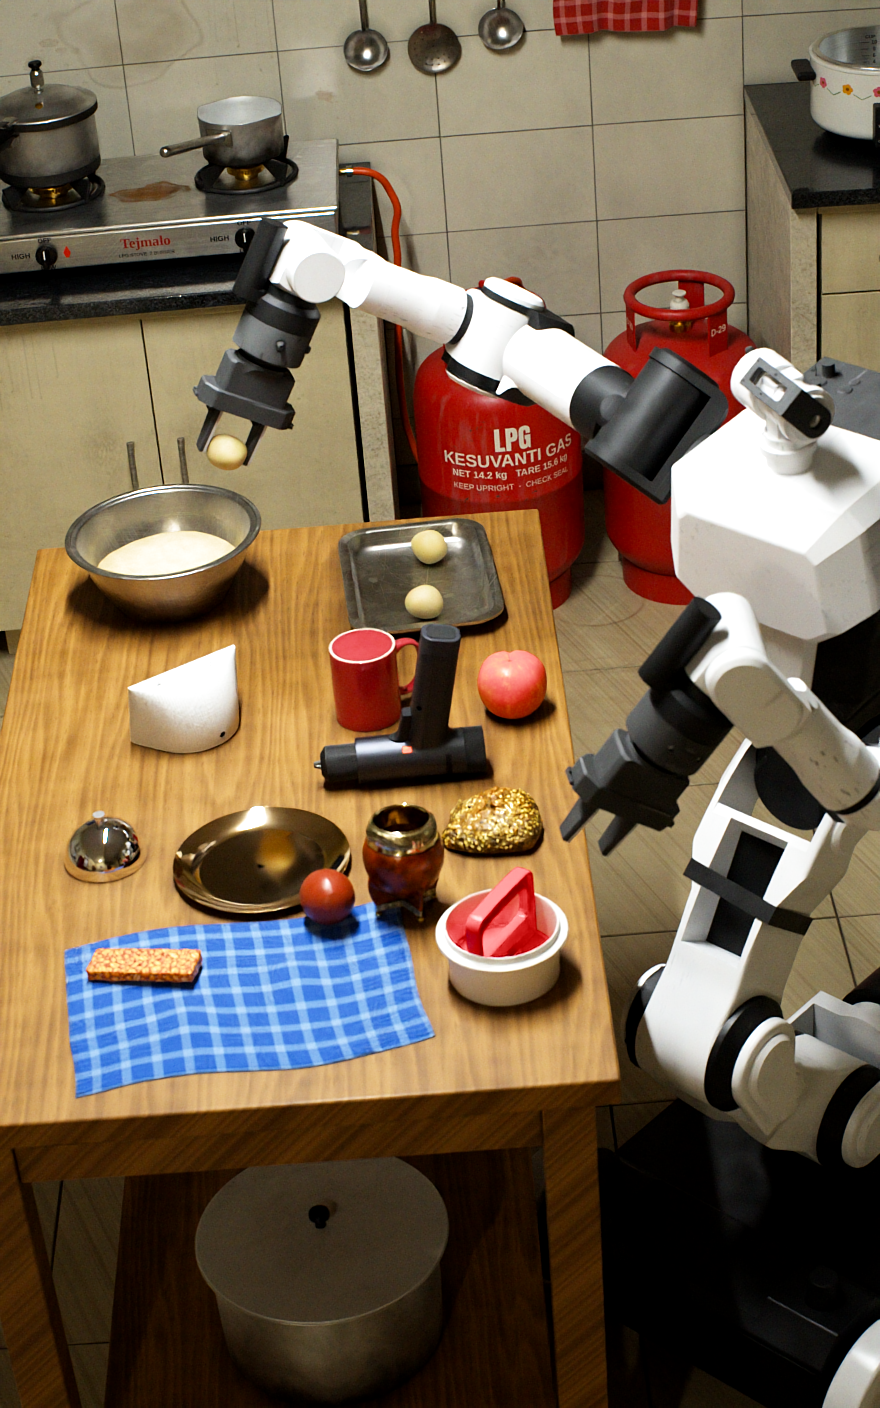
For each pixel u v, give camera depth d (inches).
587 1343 107.57
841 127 178.13
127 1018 103.65
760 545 106.30
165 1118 98.69
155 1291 123.19
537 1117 101.01
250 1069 100.39
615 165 195.51
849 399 110.79
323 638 128.21
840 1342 119.51
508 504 186.66
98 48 189.05
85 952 107.56
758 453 108.35
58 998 105.13
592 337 203.24
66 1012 104.31
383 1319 113.53
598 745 178.26
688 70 191.56
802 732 97.20
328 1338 113.03
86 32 188.34
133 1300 122.76
